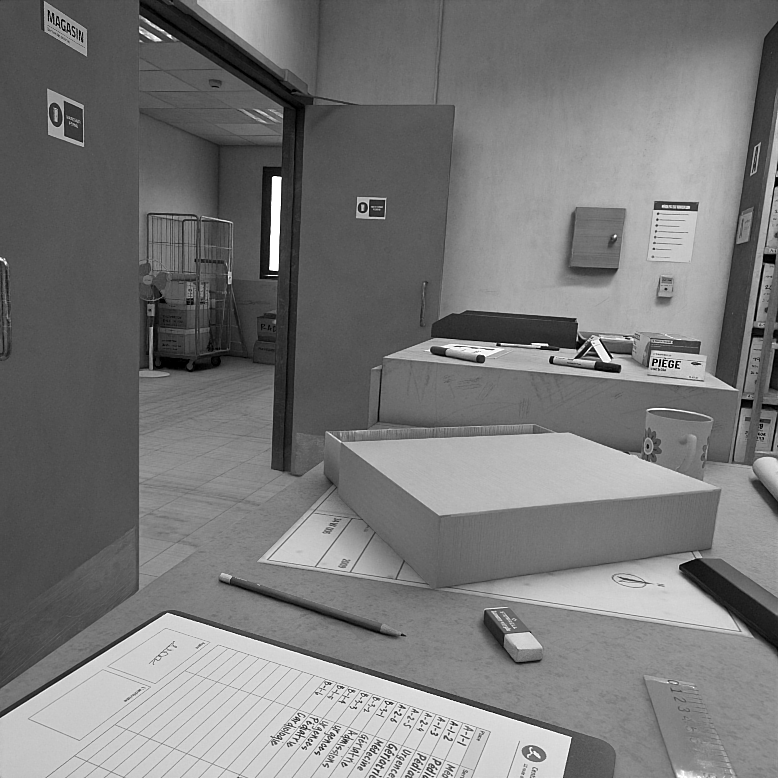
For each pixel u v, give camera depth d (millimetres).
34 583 1775
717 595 586
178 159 7704
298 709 400
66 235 1791
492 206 3559
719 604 583
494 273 3607
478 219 3587
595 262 3402
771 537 758
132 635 468
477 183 3561
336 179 3541
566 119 3404
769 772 379
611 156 3375
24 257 1630
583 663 478
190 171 7968
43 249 1700
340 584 576
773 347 2865
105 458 2084
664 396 1105
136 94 2093
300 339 3725
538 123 3441
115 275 2055
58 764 345
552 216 3489
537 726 402
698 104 3243
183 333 7398
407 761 362
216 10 2650
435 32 3505
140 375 6860
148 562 2630
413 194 3449
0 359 1520
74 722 377
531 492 646
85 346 1924
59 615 1901
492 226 3574
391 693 421
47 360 1753
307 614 522
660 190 3341
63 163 1753
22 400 1666
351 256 3582
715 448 1097
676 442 895
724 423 1088
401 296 3544
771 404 3201
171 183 7620
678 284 3382
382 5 3553
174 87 5894
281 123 7044
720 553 701
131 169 2099
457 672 457
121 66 1994
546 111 3423
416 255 3491
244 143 8316
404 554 631
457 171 3579
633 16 3260
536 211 3506
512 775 357
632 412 1122
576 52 3347
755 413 2919
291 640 484
